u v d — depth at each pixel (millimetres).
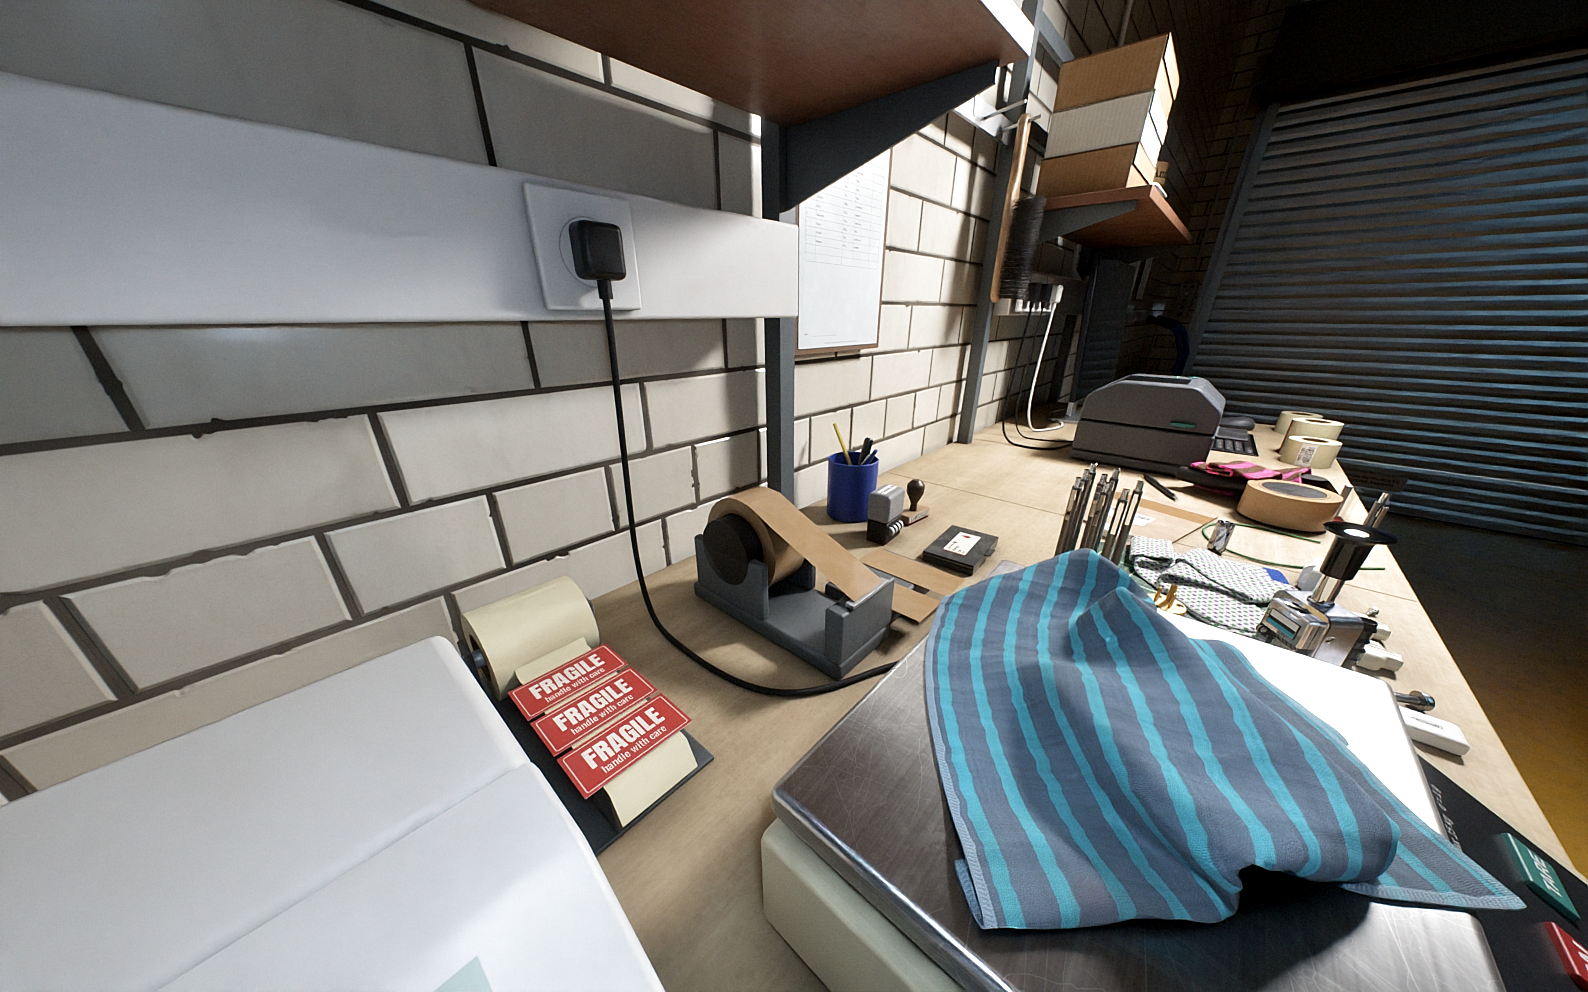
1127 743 199
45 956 143
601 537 558
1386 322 2879
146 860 168
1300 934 164
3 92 198
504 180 331
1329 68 2623
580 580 553
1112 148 882
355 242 285
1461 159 2568
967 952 160
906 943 186
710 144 525
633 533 479
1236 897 162
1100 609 294
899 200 805
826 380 792
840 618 404
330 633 394
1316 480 792
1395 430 2970
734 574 493
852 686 429
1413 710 404
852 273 727
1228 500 855
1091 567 349
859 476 727
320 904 155
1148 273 2651
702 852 297
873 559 586
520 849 171
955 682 274
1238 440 917
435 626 452
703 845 301
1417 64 2477
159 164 229
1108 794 201
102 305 228
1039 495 878
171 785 194
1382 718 252
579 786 289
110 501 295
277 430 340
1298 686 274
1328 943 162
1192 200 3179
